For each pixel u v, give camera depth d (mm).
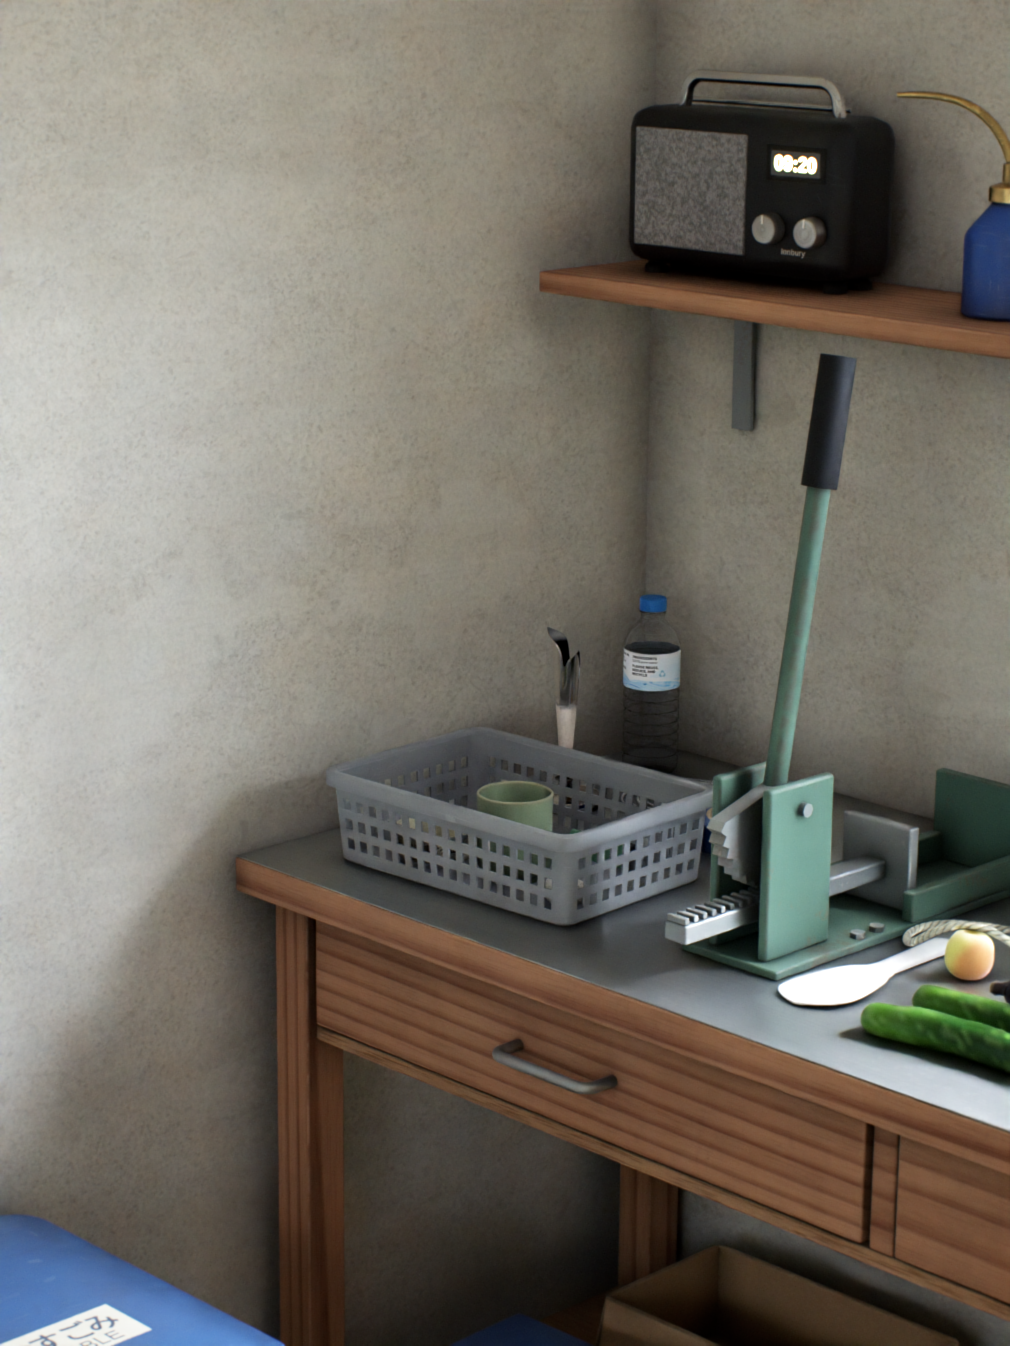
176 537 2708
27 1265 2543
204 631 2750
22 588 2601
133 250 2616
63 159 2548
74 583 2638
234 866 2828
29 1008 2690
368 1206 3035
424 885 2719
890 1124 2279
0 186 2510
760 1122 2424
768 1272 3077
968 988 2480
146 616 2700
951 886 2637
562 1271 3261
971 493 2831
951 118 2775
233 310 2705
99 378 2616
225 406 2719
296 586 2817
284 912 2808
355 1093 2993
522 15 2882
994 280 2605
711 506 3066
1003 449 2796
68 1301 2479
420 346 2869
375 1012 2746
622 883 2653
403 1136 3052
